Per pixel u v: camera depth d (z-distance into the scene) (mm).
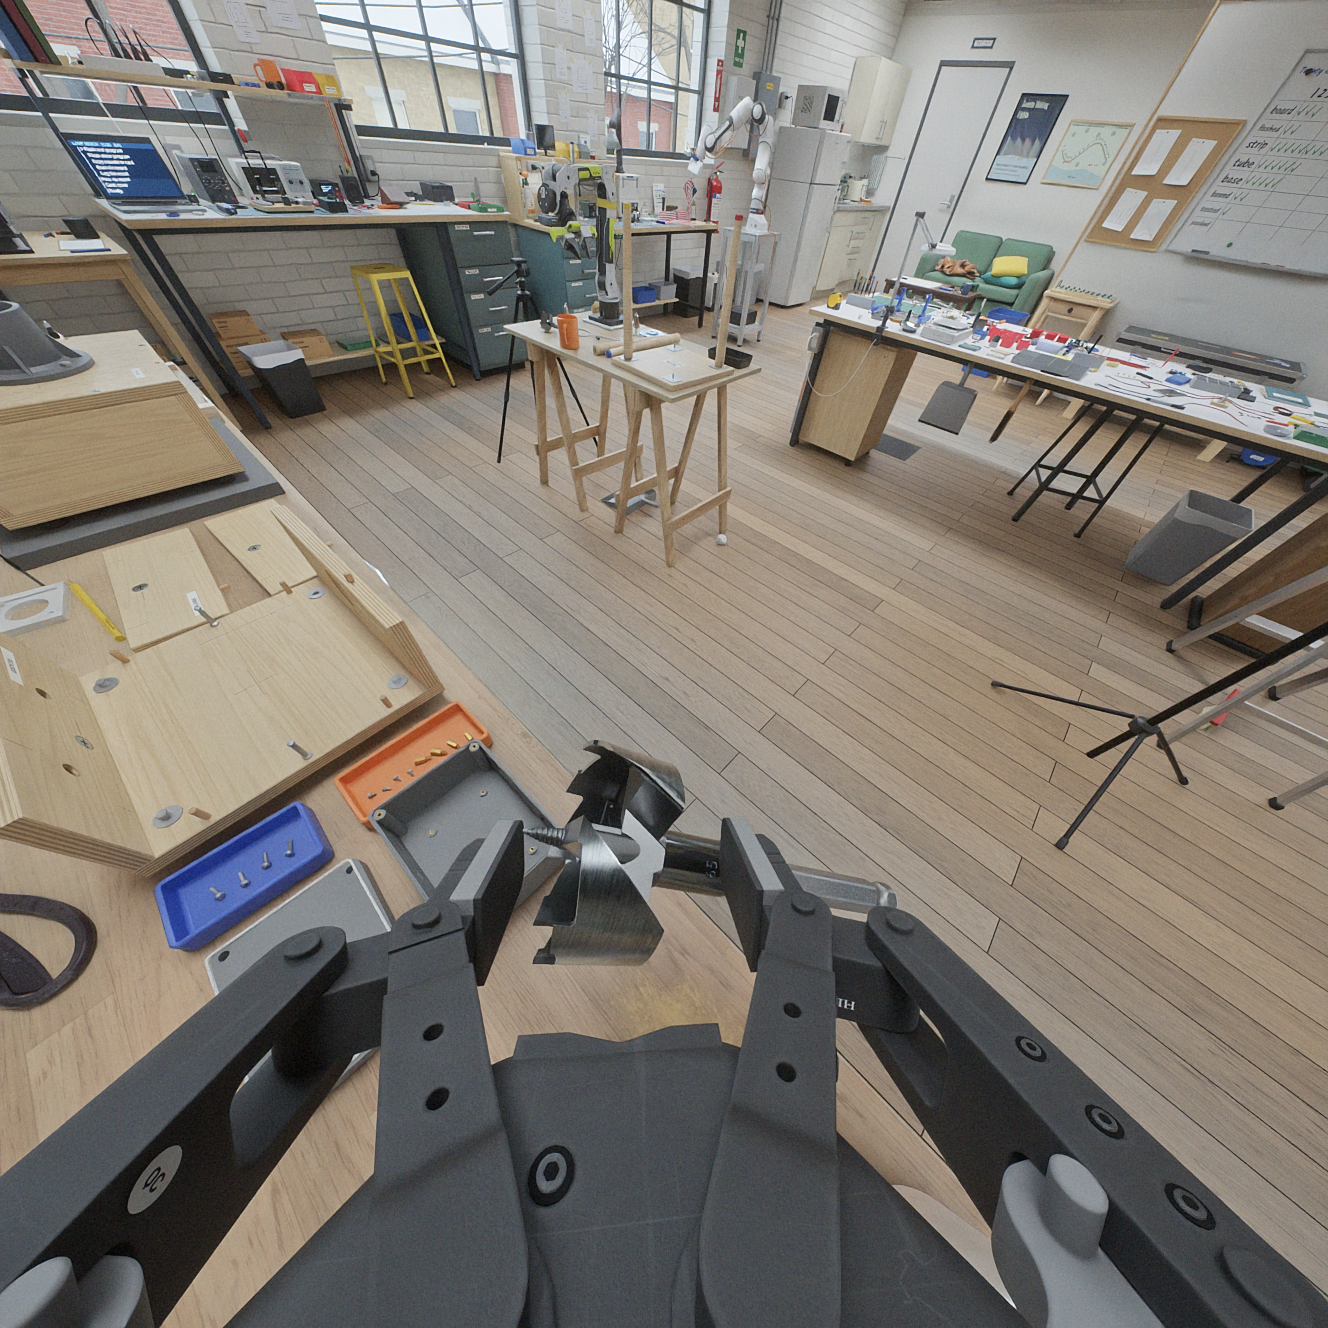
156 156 2057
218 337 2565
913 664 1773
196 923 320
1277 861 1353
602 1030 302
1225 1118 966
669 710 1545
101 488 557
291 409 2684
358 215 2361
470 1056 54
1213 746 1619
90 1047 278
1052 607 2075
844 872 1239
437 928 81
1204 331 3348
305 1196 247
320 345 2846
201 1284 226
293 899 326
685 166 4230
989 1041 64
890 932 85
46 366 527
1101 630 1994
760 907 98
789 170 4747
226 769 367
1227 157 2920
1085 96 4570
